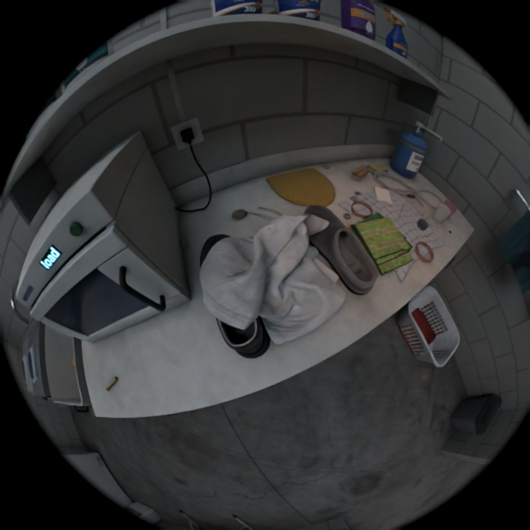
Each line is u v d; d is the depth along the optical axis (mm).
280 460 711
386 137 642
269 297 351
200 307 370
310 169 613
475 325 718
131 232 200
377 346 1100
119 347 309
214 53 180
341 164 660
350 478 555
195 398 270
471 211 600
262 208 516
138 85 159
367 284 327
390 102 449
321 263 415
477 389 580
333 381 1006
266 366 309
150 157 336
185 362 308
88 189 107
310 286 348
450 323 888
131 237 198
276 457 726
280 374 301
